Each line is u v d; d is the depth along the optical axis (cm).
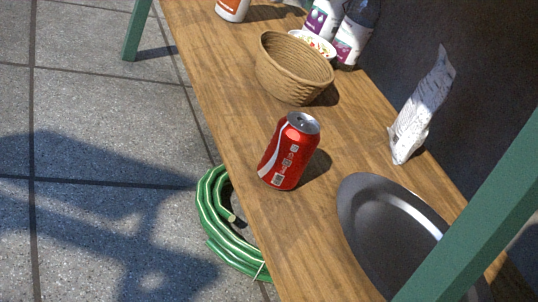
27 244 86.0
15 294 77.5
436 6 120.8
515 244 97.0
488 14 107.1
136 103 130.7
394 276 75.9
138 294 87.4
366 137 106.2
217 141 87.9
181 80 147.5
